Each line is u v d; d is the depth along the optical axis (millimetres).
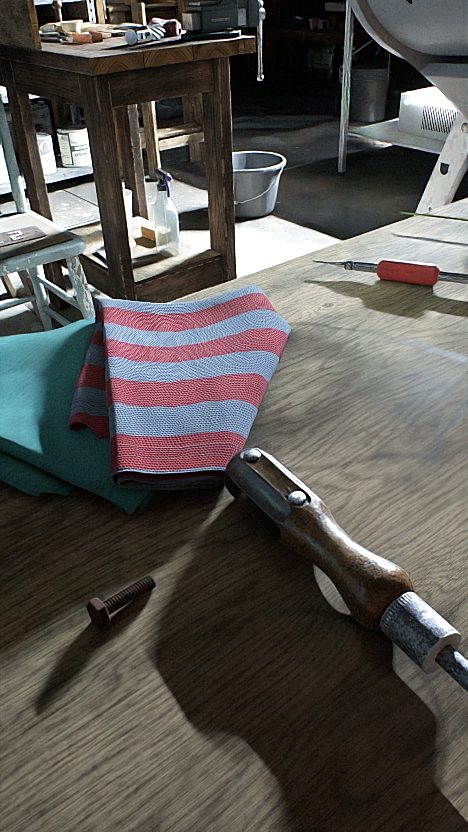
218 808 209
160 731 231
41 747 228
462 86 209
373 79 4545
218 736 229
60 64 1619
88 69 1520
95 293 2486
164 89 1707
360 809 207
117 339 407
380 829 202
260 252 2756
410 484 332
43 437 355
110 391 354
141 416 345
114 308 444
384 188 3417
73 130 3558
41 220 1837
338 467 345
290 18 5874
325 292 519
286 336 432
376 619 248
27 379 410
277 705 238
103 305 445
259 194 3009
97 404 362
